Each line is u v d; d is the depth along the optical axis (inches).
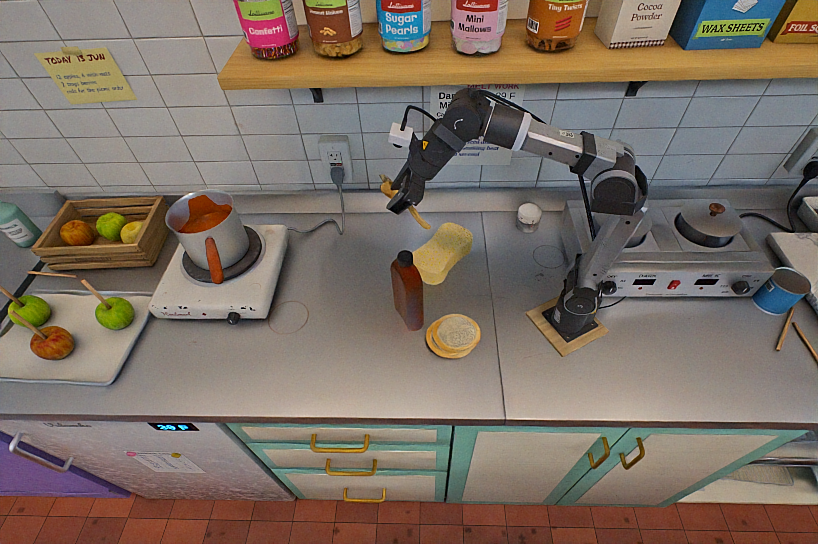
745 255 37.97
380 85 29.70
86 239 45.79
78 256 43.54
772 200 46.44
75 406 35.44
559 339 37.53
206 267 39.59
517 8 33.87
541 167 45.32
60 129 43.23
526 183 46.97
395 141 27.72
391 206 30.82
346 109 40.81
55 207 49.60
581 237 40.04
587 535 58.61
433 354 37.39
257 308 38.19
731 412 33.30
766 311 38.84
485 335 38.43
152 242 45.03
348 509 61.63
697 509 60.14
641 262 38.00
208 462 46.44
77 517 62.16
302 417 34.31
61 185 48.80
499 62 29.53
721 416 33.13
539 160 44.67
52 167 46.89
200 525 60.97
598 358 36.61
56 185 48.82
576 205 42.85
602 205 26.34
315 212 49.41
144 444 42.29
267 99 40.23
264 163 45.80
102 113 41.76
